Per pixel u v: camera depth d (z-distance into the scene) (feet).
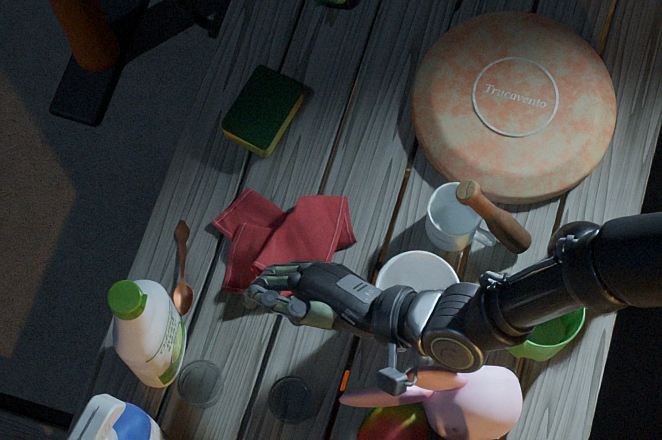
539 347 3.917
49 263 7.053
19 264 7.052
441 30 4.625
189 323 4.248
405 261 3.999
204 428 4.110
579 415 4.125
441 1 4.667
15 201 7.184
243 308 4.252
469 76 4.444
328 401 4.141
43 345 6.889
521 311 3.262
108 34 7.160
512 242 4.206
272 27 4.629
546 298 3.179
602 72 4.481
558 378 4.168
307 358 4.191
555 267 3.168
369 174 4.424
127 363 3.791
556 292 3.146
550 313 3.211
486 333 3.342
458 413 3.799
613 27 4.628
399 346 3.618
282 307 3.694
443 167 4.369
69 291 6.996
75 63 7.411
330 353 4.197
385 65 4.575
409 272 4.102
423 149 4.428
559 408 4.133
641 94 4.532
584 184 4.411
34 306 6.966
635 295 2.926
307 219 4.260
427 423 3.928
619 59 4.582
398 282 4.138
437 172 4.427
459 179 4.352
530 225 4.357
